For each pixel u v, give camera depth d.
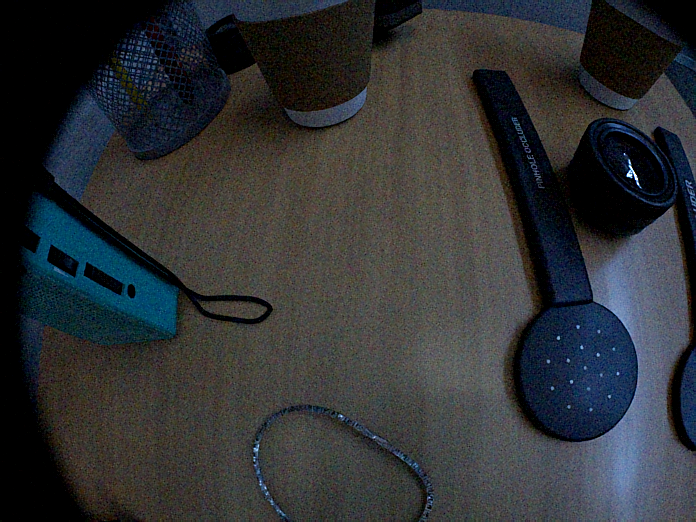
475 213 0.142
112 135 0.175
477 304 0.130
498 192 0.146
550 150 0.155
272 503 0.105
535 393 0.114
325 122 0.153
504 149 0.147
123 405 0.117
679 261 0.136
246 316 0.130
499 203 0.144
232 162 0.155
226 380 0.122
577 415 0.111
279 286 0.133
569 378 0.115
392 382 0.122
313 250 0.138
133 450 0.111
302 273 0.135
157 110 0.173
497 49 0.185
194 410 0.118
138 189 0.154
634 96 0.149
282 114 0.164
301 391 0.121
